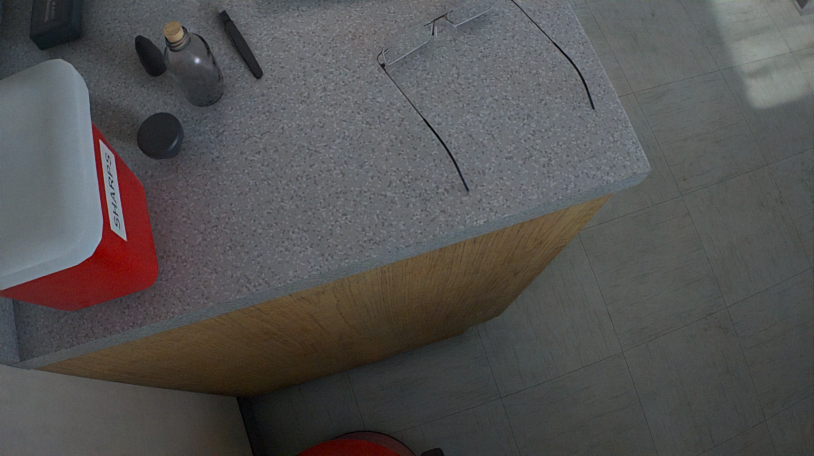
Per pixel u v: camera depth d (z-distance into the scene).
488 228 0.527
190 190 0.516
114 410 0.662
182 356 0.650
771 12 1.656
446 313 0.961
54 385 0.543
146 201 0.508
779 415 1.300
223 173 0.520
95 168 0.358
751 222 1.451
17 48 0.568
